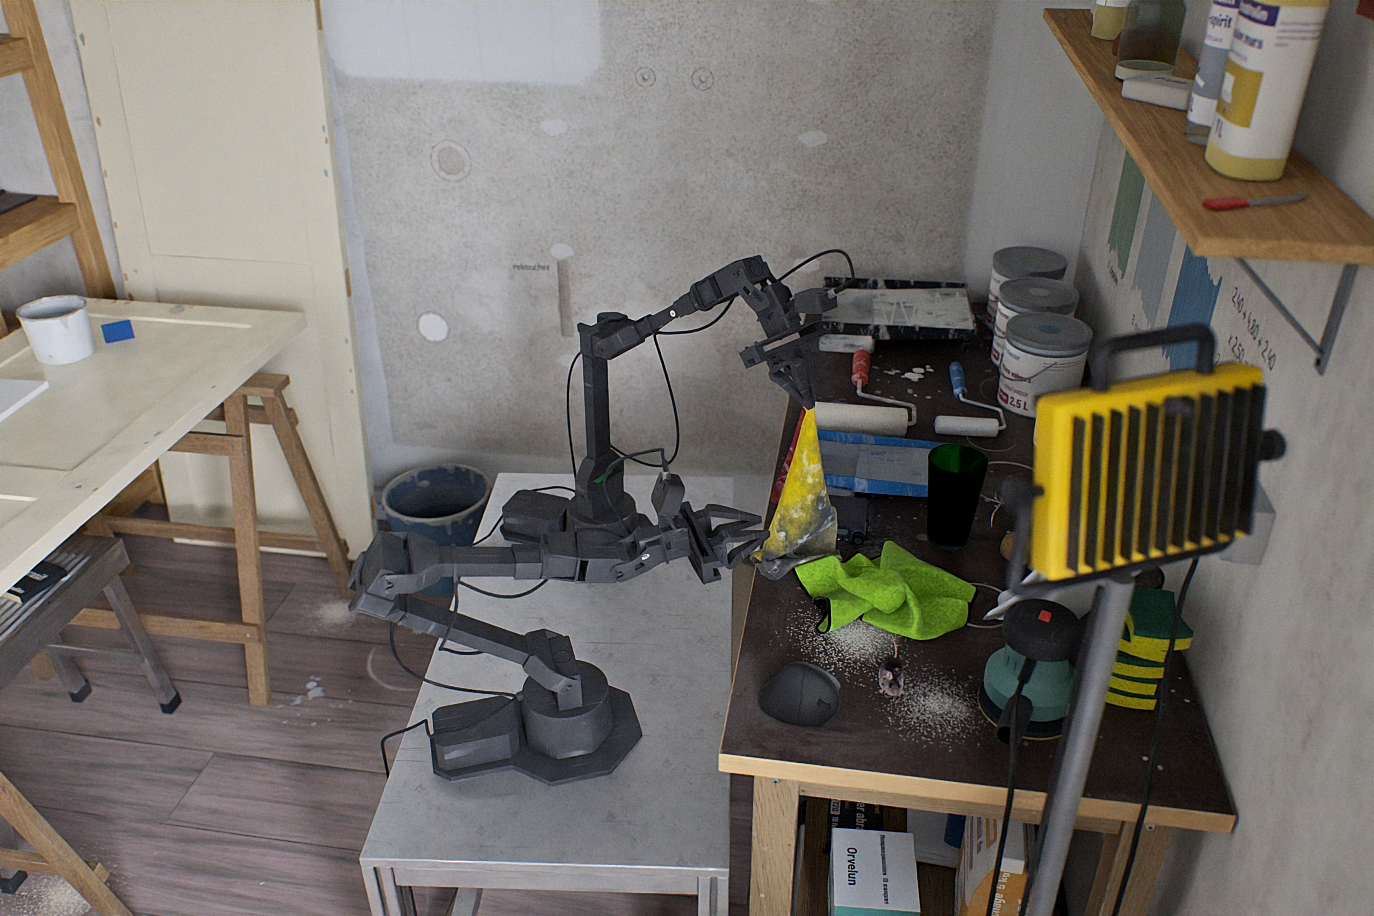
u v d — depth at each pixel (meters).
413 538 1.438
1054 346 2.003
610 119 2.546
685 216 2.634
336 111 2.643
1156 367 1.795
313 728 2.506
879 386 2.207
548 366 2.900
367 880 1.458
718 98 2.483
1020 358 2.049
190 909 2.097
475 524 2.850
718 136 2.526
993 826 1.662
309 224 2.682
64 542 2.264
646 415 2.927
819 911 1.839
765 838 1.490
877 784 1.338
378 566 1.374
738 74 2.450
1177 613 1.336
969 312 2.385
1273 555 1.242
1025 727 1.330
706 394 2.866
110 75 2.613
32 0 2.634
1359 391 1.063
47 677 2.642
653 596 1.910
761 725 1.398
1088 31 1.913
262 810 2.302
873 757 1.351
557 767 1.560
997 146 2.437
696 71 2.461
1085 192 2.456
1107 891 1.436
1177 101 1.418
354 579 1.432
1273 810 1.184
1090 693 1.023
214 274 2.777
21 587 2.108
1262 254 1.010
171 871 2.171
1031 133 2.412
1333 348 1.129
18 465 2.011
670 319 1.688
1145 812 1.281
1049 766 1.338
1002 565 1.690
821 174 2.531
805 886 1.881
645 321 1.722
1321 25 1.079
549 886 1.454
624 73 2.489
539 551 1.467
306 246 2.715
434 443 3.082
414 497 3.008
